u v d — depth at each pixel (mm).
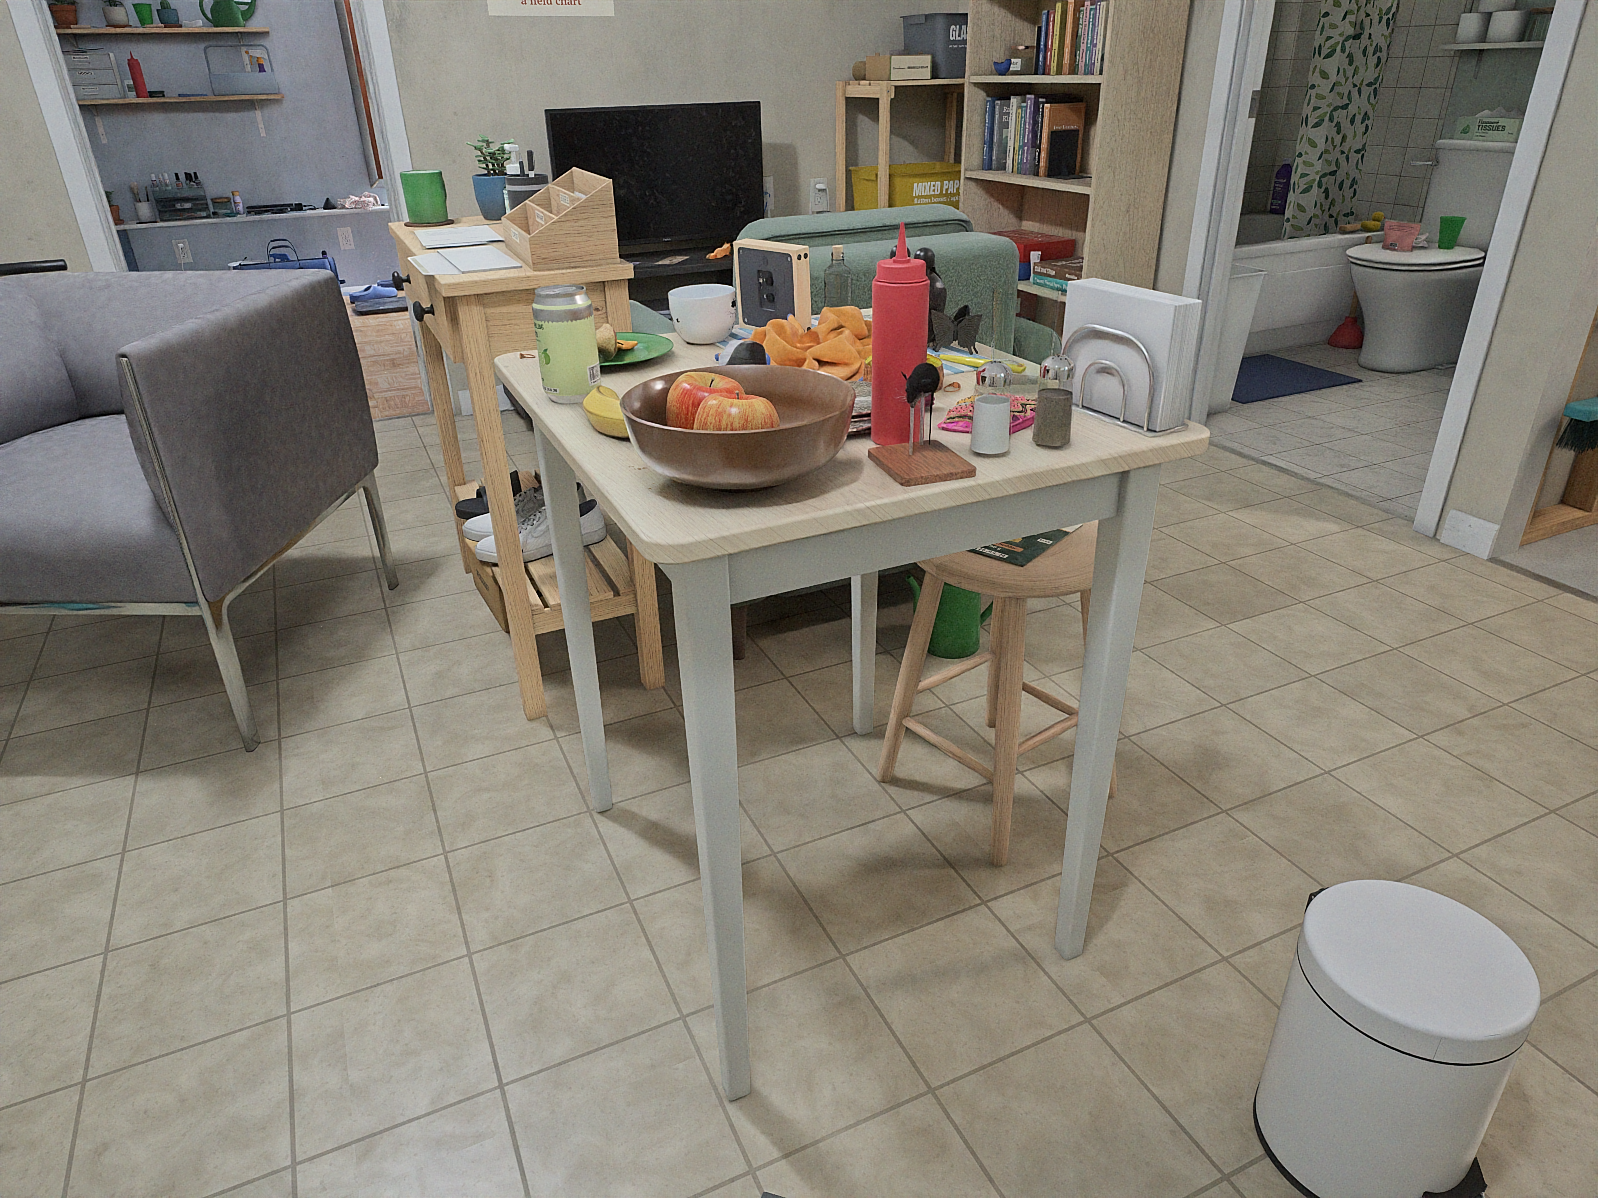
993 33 3375
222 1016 1335
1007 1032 1286
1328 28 3903
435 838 1636
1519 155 2192
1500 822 1614
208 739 1895
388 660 2136
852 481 935
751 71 3603
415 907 1502
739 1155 1149
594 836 1632
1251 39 2768
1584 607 2224
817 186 3854
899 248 949
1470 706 1900
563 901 1506
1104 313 1050
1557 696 1923
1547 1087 1201
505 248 1819
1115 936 1422
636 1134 1174
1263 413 3470
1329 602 2270
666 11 3411
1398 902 1075
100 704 2010
